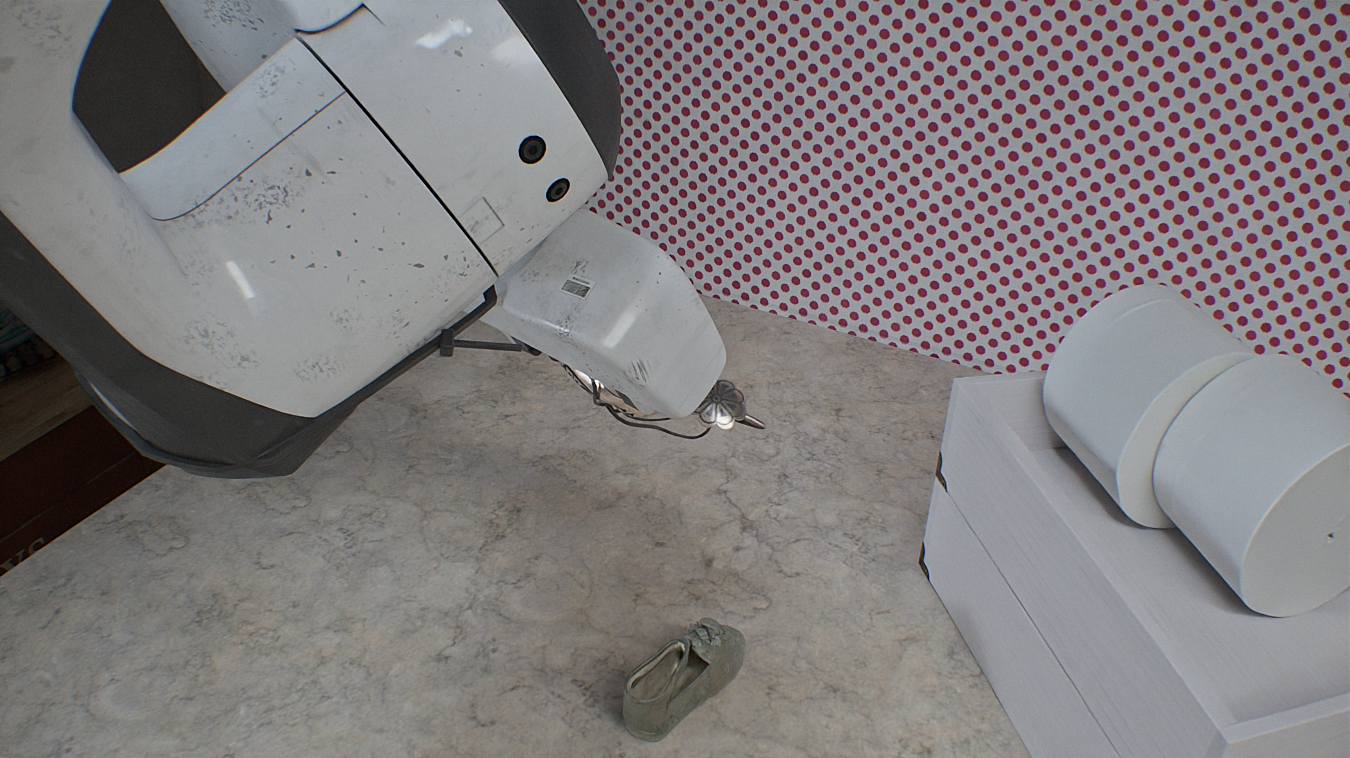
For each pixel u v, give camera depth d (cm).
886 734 69.6
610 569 82.7
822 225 110.3
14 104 16.9
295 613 77.2
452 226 30.5
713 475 93.1
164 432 28.8
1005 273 103.2
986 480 71.9
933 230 104.8
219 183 28.7
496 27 29.4
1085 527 61.9
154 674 71.2
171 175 29.1
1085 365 71.0
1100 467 69.9
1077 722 62.0
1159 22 86.2
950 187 102.1
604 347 44.2
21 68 16.2
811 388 105.2
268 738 67.3
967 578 75.7
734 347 111.4
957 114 98.5
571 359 51.2
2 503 167.5
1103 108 91.9
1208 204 91.0
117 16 210.7
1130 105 90.6
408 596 79.3
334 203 28.9
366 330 30.7
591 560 83.5
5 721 66.3
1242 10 82.4
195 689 70.4
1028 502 66.5
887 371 108.3
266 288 28.8
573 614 78.5
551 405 101.5
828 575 82.7
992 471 70.9
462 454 94.5
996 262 103.2
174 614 76.3
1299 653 61.5
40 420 170.9
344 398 32.2
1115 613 57.6
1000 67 94.6
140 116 223.8
